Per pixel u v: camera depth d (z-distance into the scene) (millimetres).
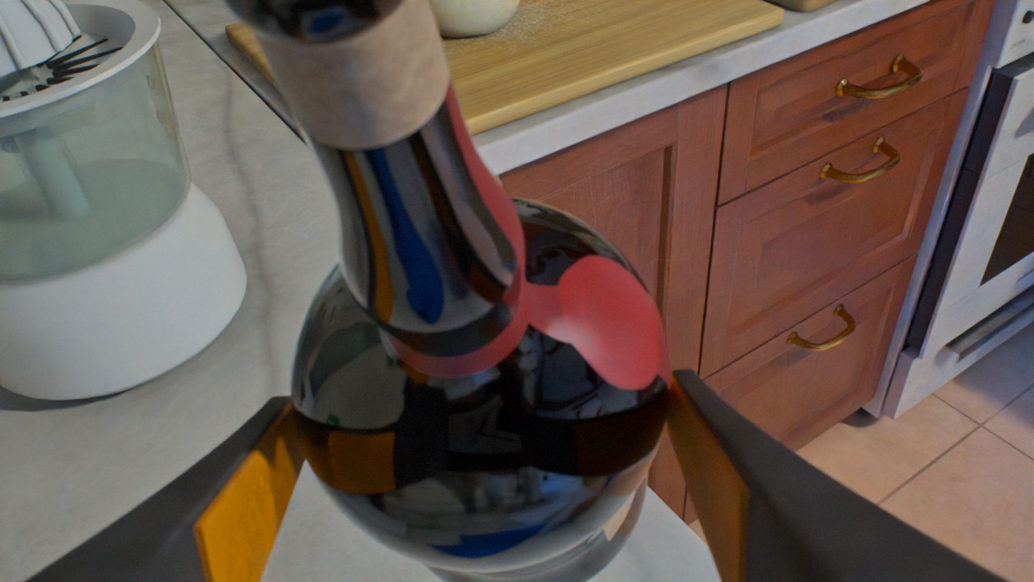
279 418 129
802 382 1220
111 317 388
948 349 1404
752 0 743
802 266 1040
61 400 420
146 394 419
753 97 808
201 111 677
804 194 956
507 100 618
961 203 1160
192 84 721
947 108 1044
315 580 328
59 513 363
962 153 1116
